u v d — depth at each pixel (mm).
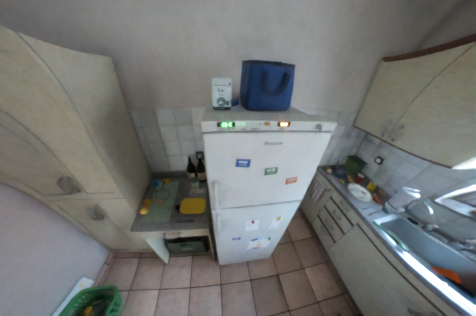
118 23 670
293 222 1932
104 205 928
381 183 1283
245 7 716
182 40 783
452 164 690
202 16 720
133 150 1047
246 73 657
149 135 1123
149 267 1377
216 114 553
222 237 994
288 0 709
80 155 672
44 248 834
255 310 1116
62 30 656
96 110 667
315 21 785
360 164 1389
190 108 1048
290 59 926
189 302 1151
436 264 845
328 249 1438
